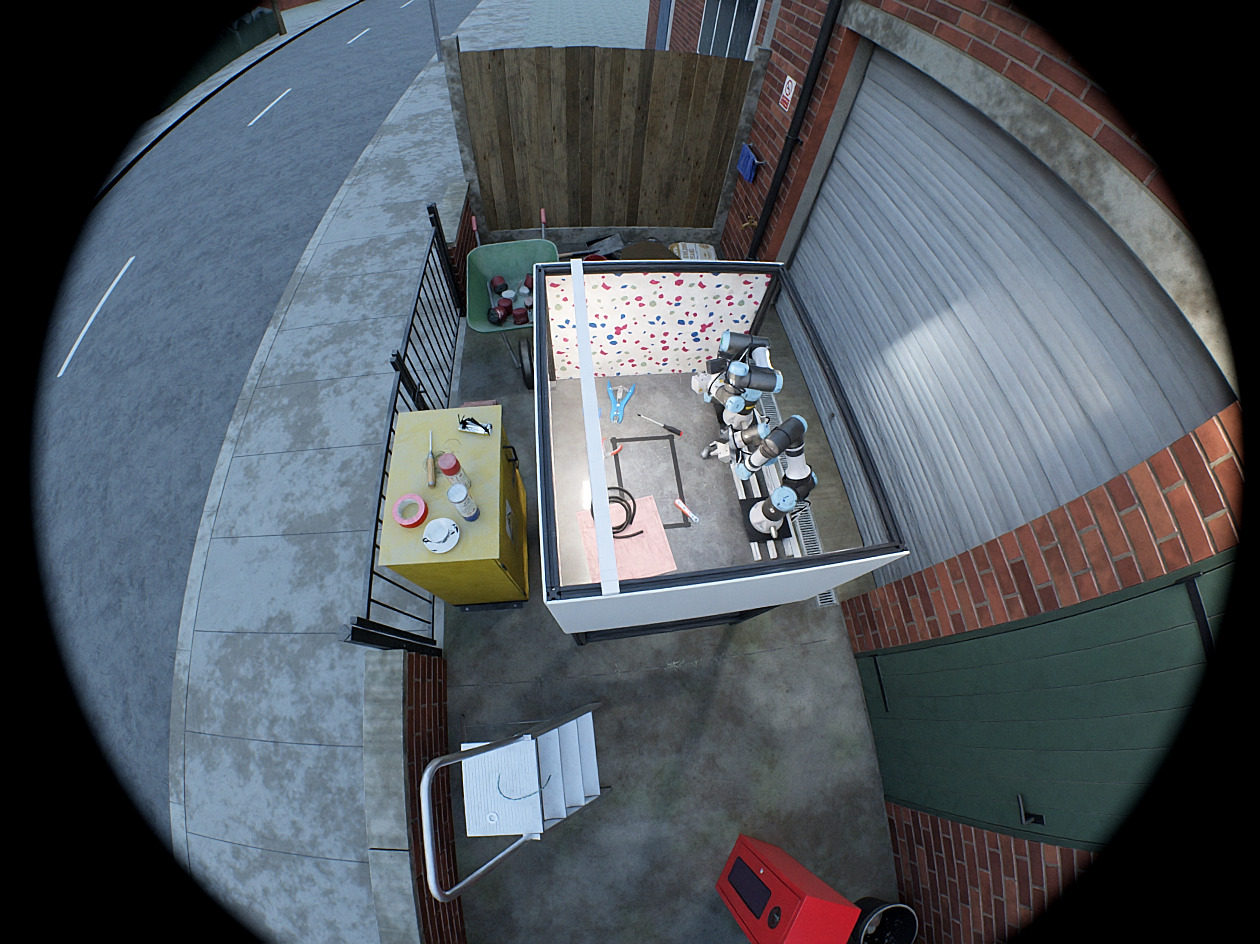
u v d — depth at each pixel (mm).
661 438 1821
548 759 1448
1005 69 932
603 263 1391
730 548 1624
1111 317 986
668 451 1796
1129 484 857
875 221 2093
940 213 1637
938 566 1635
